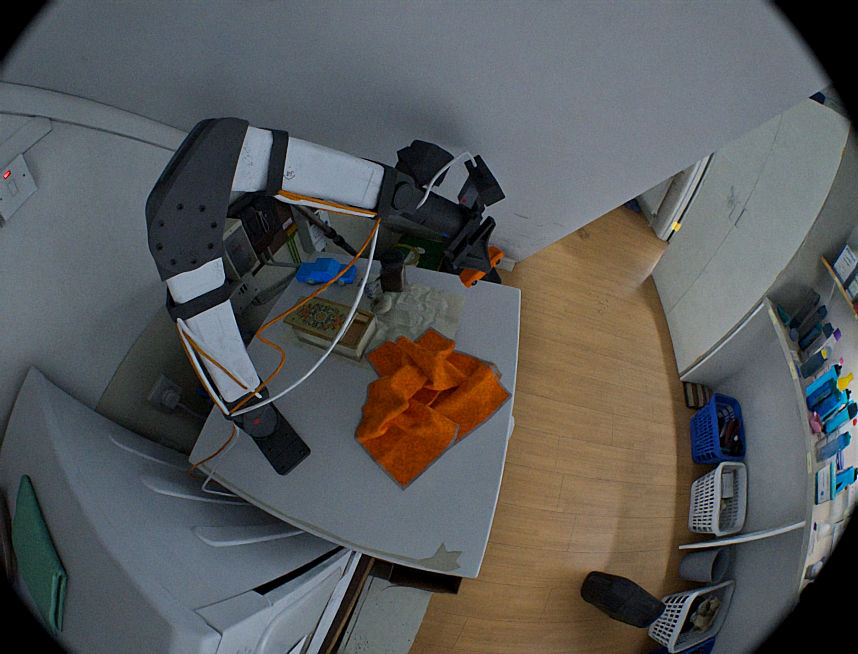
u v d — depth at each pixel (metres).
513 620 0.634
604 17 0.081
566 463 1.092
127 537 0.108
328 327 0.503
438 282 0.635
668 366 1.369
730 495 0.561
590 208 0.486
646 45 0.084
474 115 0.301
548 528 0.907
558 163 0.358
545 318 1.632
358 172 0.273
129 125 0.265
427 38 0.171
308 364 0.506
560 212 0.586
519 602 0.693
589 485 1.006
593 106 0.195
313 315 0.520
